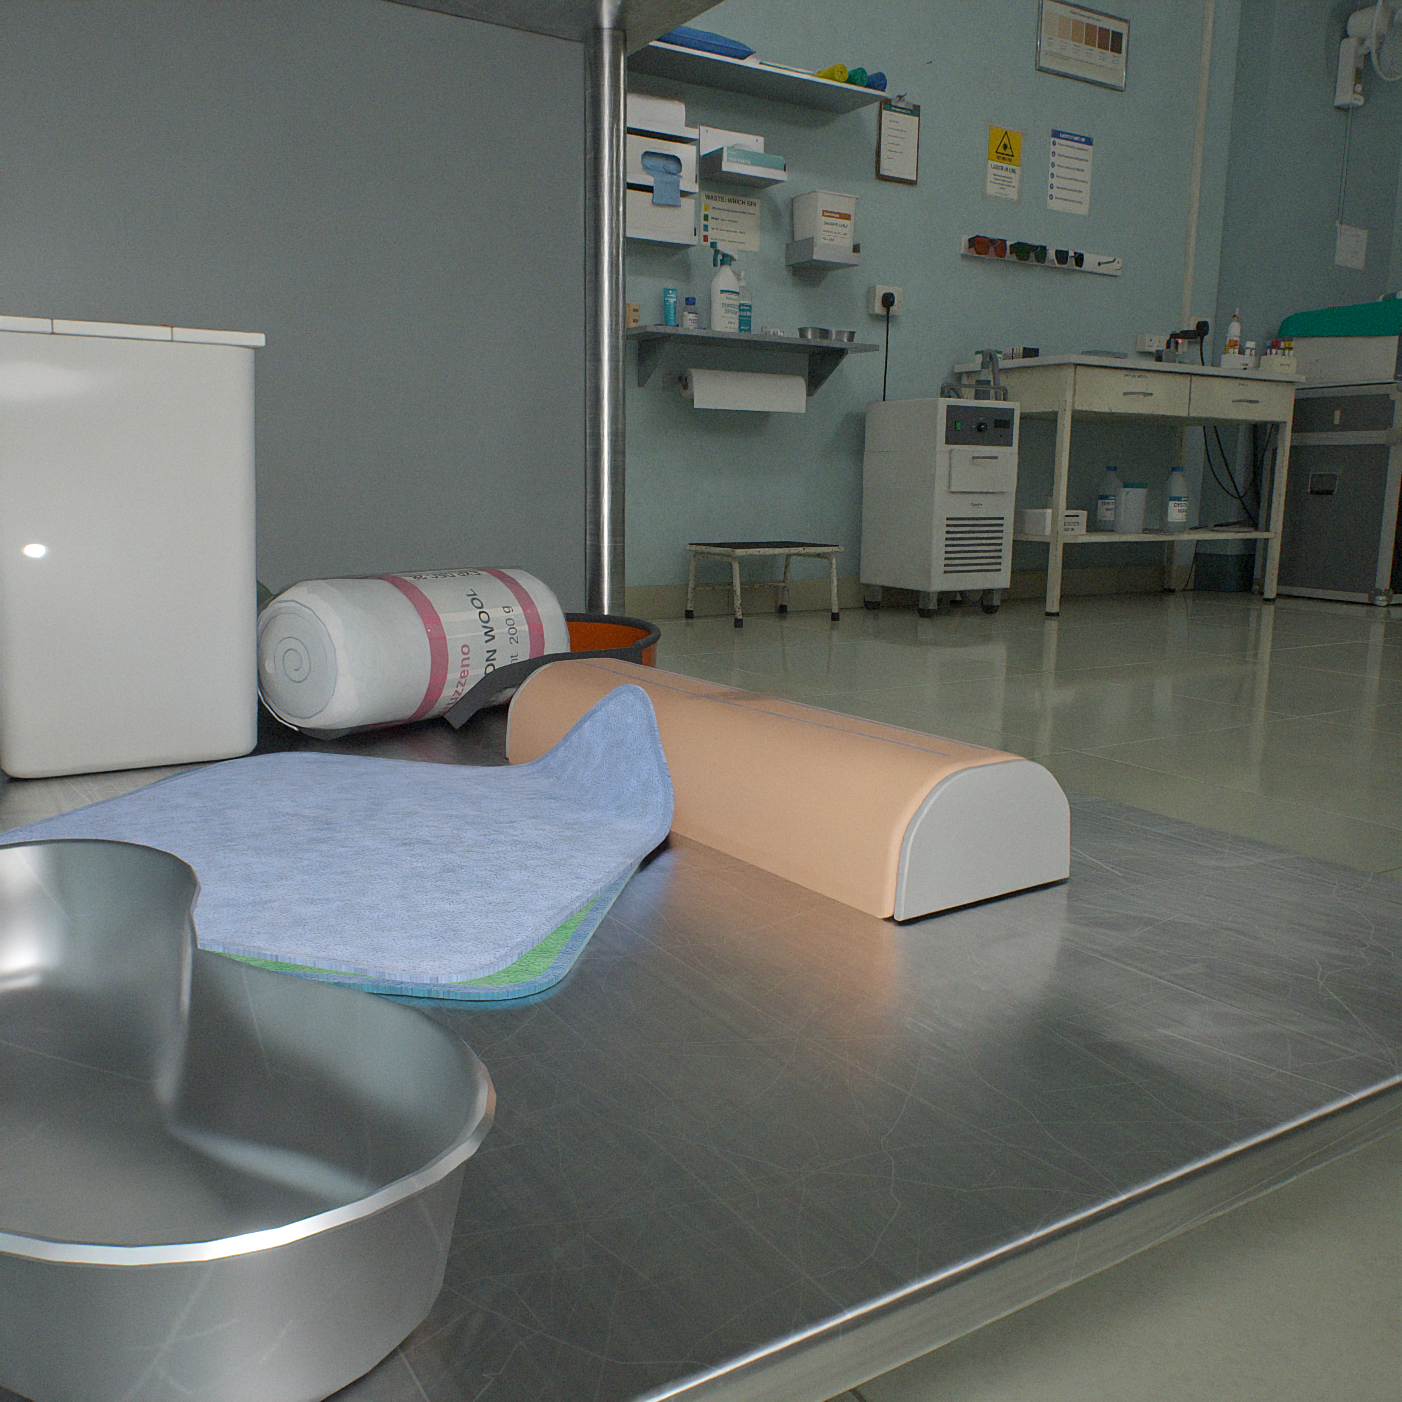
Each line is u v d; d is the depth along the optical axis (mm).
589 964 347
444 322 863
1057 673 2781
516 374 896
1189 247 4721
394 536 867
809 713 474
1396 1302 652
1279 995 332
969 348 4248
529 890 396
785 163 3754
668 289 3573
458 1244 220
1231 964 353
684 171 3501
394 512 865
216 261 781
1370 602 4442
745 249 3726
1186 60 4583
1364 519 4444
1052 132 4294
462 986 325
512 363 893
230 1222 224
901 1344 210
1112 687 2600
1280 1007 325
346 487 845
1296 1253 693
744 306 3665
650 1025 309
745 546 3590
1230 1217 726
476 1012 315
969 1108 270
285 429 818
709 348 3715
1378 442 4377
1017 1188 240
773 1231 225
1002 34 4114
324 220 811
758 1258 217
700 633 3409
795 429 3922
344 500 845
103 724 552
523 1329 199
